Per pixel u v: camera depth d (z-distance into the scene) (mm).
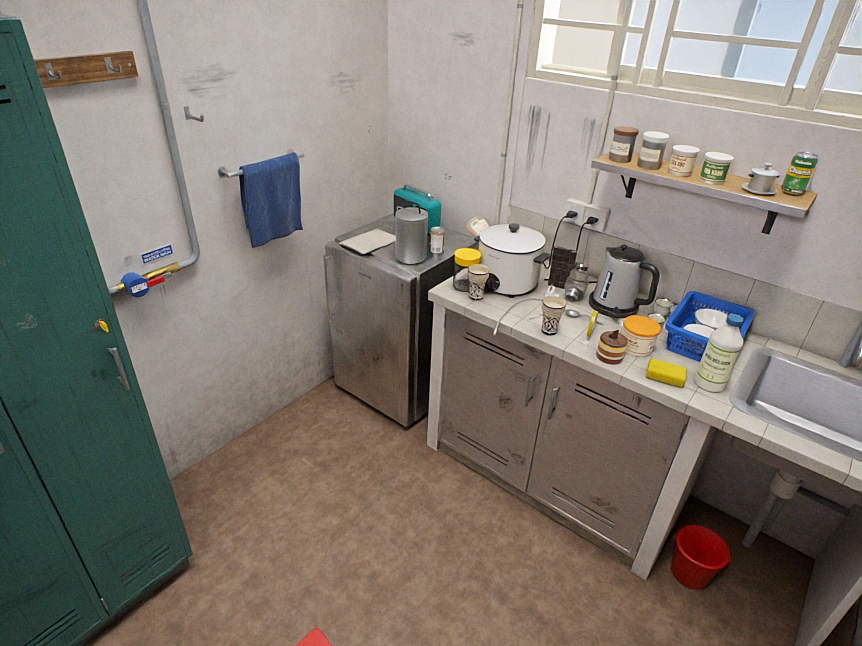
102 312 1431
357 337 2602
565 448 2063
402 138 2629
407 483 2428
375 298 2397
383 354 2527
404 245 2274
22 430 1383
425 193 2502
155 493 1785
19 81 1125
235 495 2348
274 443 2601
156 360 2130
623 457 1908
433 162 2570
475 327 2103
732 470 2246
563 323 1977
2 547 1455
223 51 1893
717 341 1608
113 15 1604
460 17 2191
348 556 2127
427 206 2472
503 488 2421
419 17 2307
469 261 2067
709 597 2036
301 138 2280
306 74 2186
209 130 1957
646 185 2000
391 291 2310
